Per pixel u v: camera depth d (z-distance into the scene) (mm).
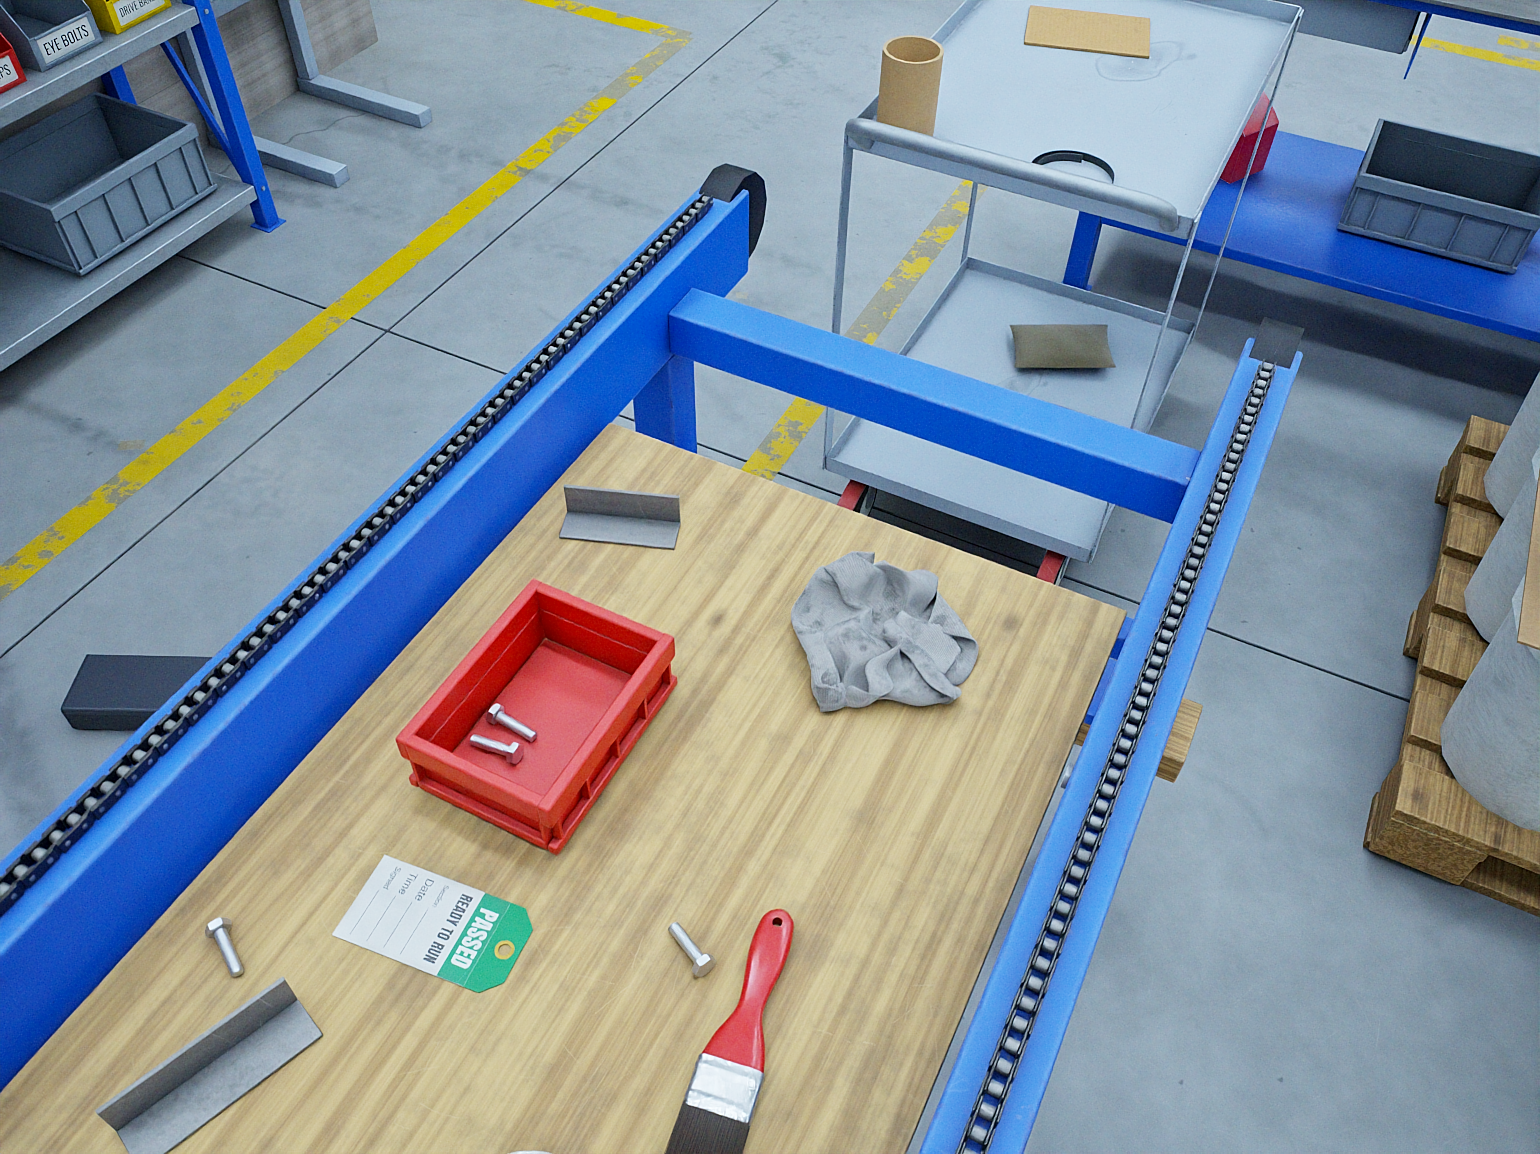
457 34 3721
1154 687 1029
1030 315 2595
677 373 1546
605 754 1067
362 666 1146
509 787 988
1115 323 2583
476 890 1013
